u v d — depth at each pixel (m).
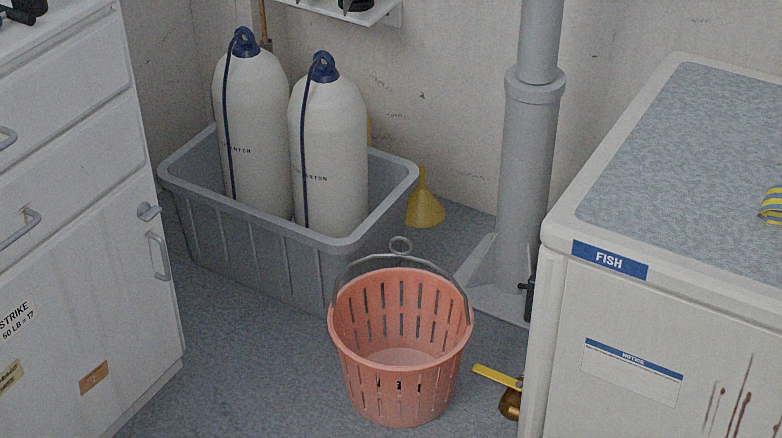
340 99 1.916
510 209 2.035
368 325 2.117
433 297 1.964
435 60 2.233
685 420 1.475
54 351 1.603
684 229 1.390
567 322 1.489
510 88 1.868
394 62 2.298
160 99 2.364
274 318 2.134
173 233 2.356
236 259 2.162
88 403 1.726
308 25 2.373
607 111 2.072
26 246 1.470
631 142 1.555
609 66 2.011
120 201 1.625
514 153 1.949
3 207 1.406
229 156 2.088
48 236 1.523
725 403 1.415
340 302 1.904
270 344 2.075
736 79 1.699
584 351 1.503
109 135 1.550
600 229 1.393
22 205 1.436
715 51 1.875
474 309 2.151
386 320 2.016
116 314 1.714
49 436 1.662
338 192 2.023
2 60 1.326
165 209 2.426
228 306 2.163
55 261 1.536
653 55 1.946
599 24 1.970
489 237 2.324
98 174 1.557
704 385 1.417
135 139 1.608
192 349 2.065
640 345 1.438
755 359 1.344
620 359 1.474
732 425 1.432
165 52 2.325
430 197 2.368
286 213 2.214
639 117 1.612
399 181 2.153
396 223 2.134
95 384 1.724
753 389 1.374
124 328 1.747
